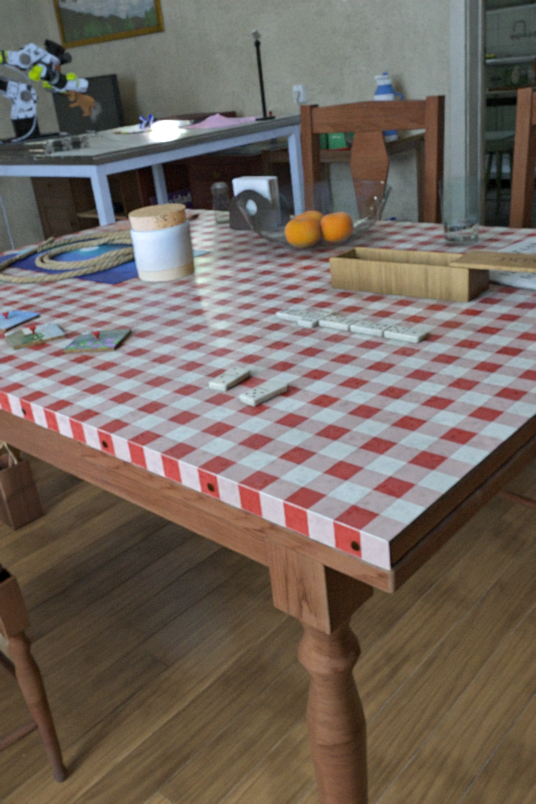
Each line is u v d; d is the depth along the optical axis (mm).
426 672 1407
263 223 1532
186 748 1309
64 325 1082
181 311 1082
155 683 1457
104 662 1525
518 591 1584
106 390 836
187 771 1266
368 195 1997
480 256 982
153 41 4273
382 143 1923
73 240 1635
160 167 3756
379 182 1964
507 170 6054
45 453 993
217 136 2775
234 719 1358
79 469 943
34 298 1242
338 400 745
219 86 4067
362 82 3471
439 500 569
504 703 1322
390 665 1433
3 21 4644
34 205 5048
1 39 4658
